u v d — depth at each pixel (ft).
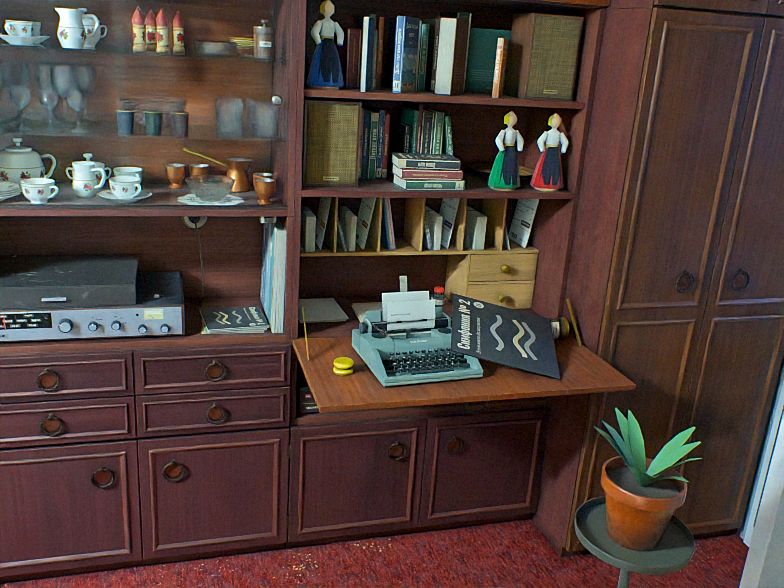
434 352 6.994
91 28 6.803
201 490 7.604
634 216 7.079
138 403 7.128
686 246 7.376
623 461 3.900
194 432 7.380
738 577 8.281
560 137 7.703
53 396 6.883
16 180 6.905
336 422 7.855
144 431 7.218
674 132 6.931
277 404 7.529
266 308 7.829
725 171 7.220
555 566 8.260
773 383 8.280
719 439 8.328
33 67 7.106
